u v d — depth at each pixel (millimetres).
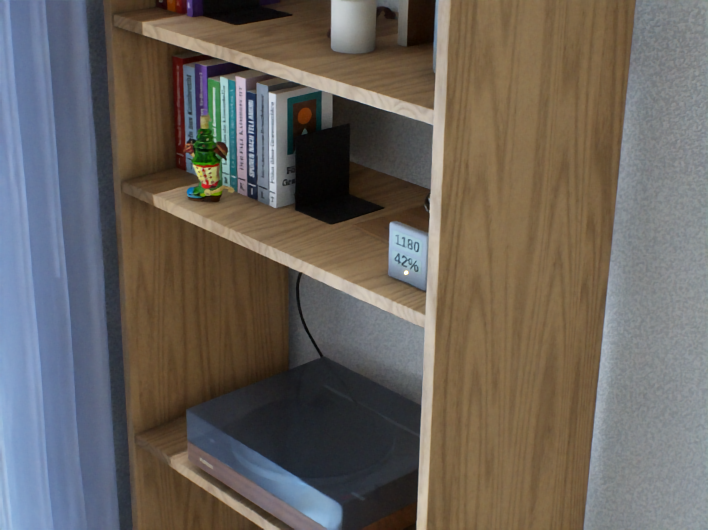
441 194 1820
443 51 1749
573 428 2215
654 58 2016
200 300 2638
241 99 2294
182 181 2423
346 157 2336
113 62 2339
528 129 1901
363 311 2678
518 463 2139
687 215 2045
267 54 2059
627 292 2169
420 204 2329
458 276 1896
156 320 2579
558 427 2185
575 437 2228
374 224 2227
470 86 1791
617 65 1995
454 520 2069
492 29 1786
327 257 2104
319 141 2282
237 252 2664
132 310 2532
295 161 2261
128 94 2379
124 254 2480
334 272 2050
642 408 2208
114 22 2310
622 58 1998
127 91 2376
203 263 2614
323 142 2289
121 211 2447
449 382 1956
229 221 2243
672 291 2102
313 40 2146
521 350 2051
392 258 2018
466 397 1994
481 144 1842
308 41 2139
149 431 2639
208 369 2708
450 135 1794
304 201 2301
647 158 2073
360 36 2059
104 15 2321
